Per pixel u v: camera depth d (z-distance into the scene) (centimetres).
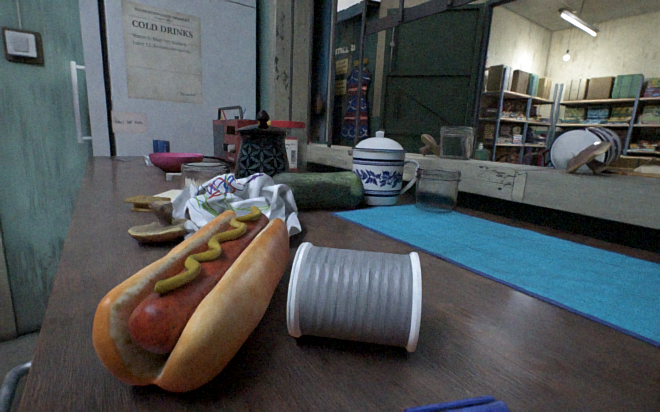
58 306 19.4
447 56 322.3
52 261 154.4
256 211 23.9
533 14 567.6
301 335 17.8
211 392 13.7
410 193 73.4
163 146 102.4
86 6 98.3
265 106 133.3
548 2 516.2
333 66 82.6
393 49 332.4
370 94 448.3
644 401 14.3
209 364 12.2
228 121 96.4
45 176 147.1
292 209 37.2
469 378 15.2
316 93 125.1
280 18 103.2
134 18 105.4
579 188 40.1
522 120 551.4
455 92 325.8
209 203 33.0
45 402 12.8
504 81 497.4
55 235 153.1
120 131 109.0
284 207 36.1
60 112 145.9
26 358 138.7
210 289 14.5
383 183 48.8
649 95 512.2
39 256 151.2
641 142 536.2
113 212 40.0
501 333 18.9
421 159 59.7
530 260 30.4
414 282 15.2
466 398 14.0
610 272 28.5
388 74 338.2
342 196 45.8
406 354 16.6
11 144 138.8
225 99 126.5
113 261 26.0
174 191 54.1
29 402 12.8
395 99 335.5
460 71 318.2
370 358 16.2
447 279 25.7
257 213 23.2
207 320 12.0
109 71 106.5
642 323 20.5
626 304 22.8
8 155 138.9
